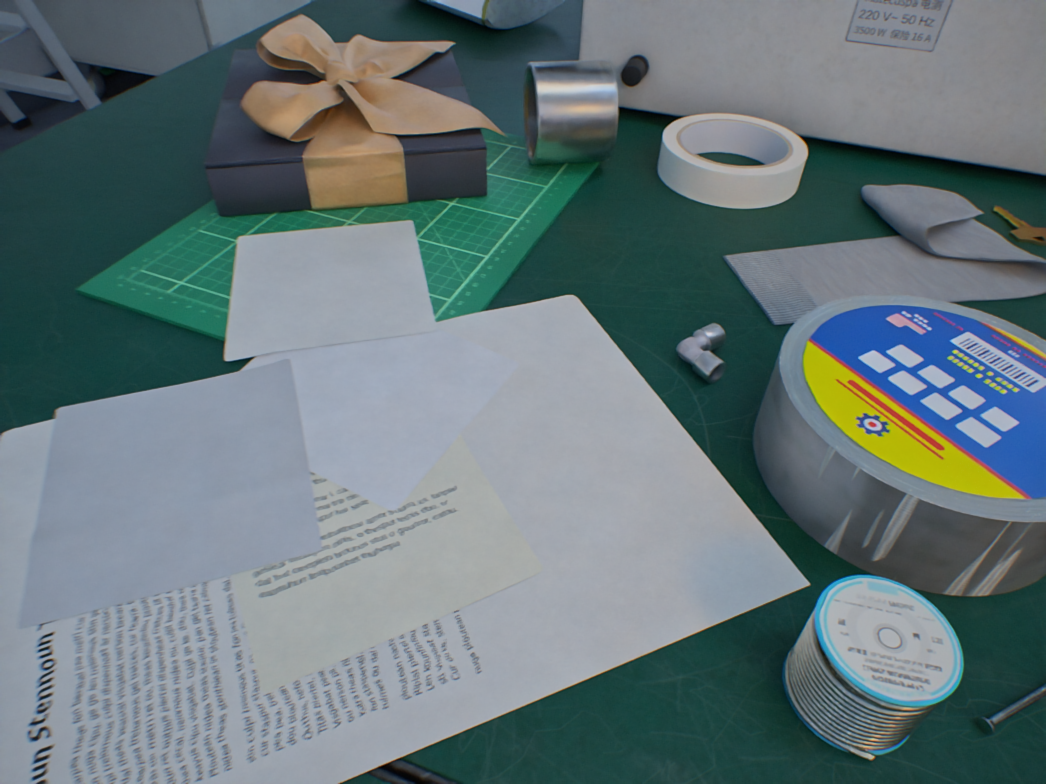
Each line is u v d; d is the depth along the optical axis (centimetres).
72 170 52.5
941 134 53.0
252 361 37.2
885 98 52.8
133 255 44.0
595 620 27.1
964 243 45.8
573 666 25.7
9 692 24.7
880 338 32.0
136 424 33.9
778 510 31.0
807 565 29.0
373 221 47.4
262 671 25.3
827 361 30.8
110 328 39.3
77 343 38.3
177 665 25.5
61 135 56.7
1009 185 53.4
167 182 51.4
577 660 25.9
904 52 50.5
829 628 22.8
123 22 227.9
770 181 48.9
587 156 51.8
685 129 53.6
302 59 53.9
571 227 47.9
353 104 51.5
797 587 28.2
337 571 28.3
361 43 58.9
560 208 49.1
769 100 55.6
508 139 57.0
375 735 23.9
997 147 52.2
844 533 28.6
